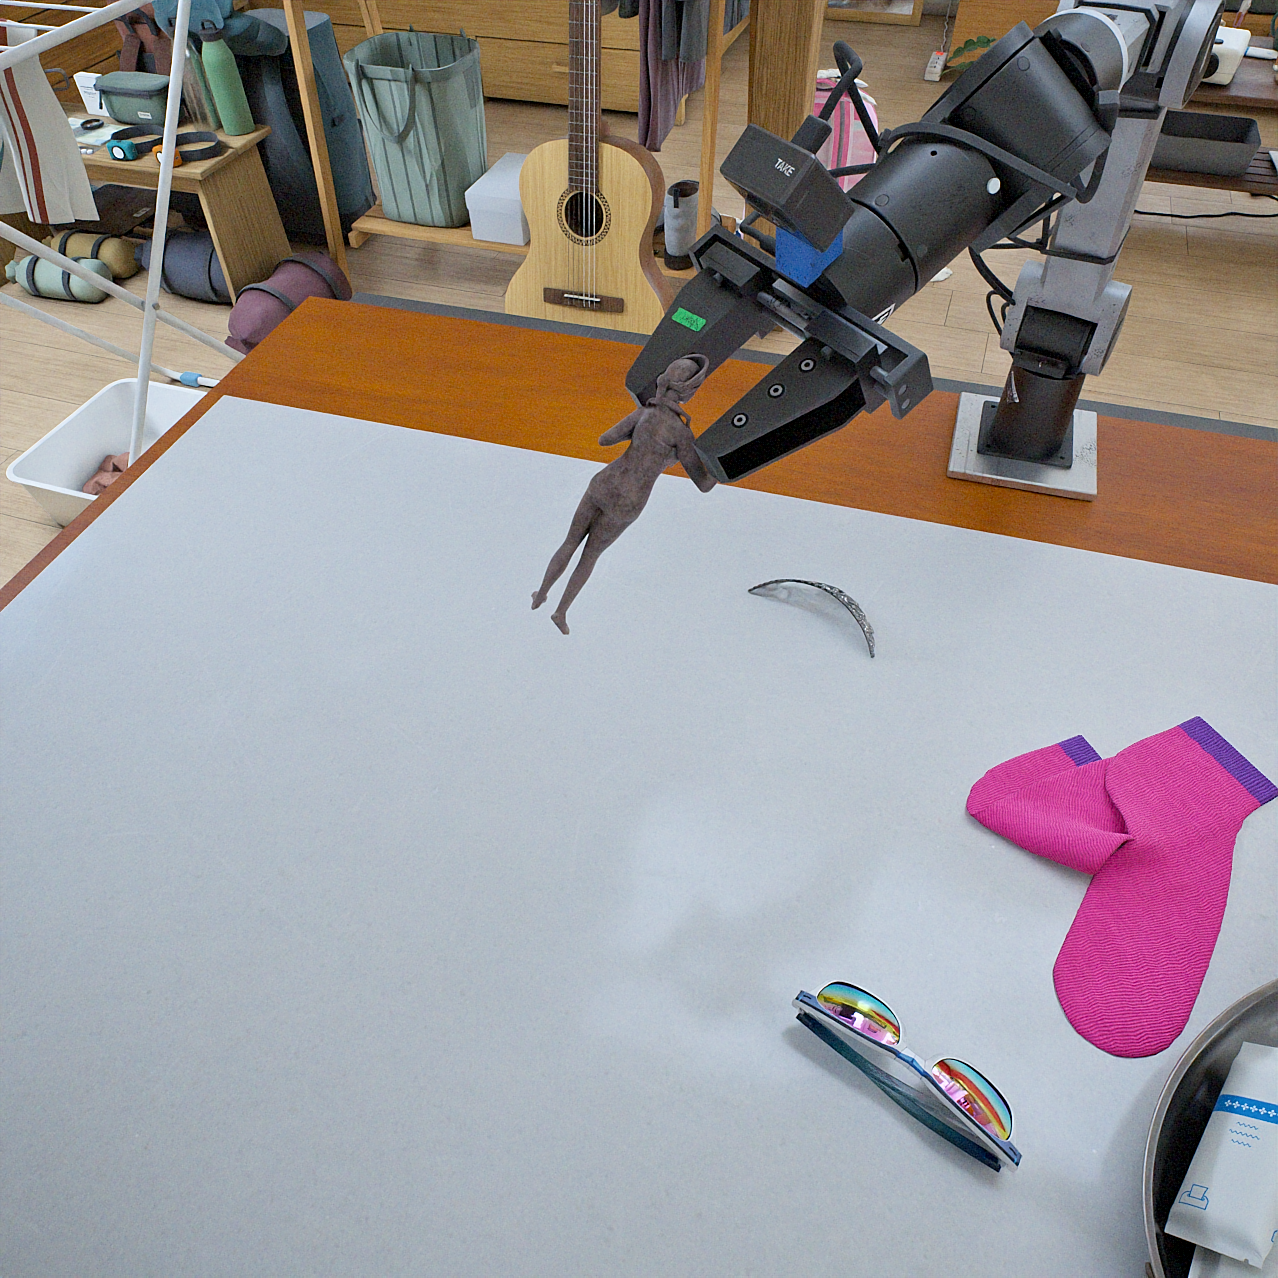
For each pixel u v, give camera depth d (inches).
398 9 136.58
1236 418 86.88
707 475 18.45
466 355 44.08
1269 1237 18.88
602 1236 20.68
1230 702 29.86
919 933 25.08
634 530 35.80
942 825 27.20
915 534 35.31
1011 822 26.62
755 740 29.31
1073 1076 22.64
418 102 90.72
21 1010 24.24
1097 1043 23.03
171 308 104.28
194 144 91.12
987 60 17.10
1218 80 94.94
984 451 37.57
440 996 24.26
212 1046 23.55
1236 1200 19.56
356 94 92.84
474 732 29.74
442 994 24.29
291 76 98.51
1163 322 97.94
